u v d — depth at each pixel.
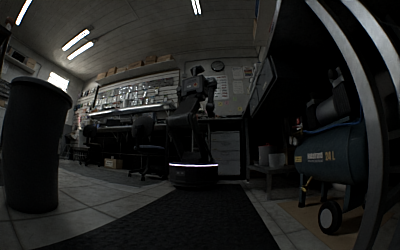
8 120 0.208
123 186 1.156
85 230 0.318
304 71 0.532
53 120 0.406
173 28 2.265
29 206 0.228
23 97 0.256
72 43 1.997
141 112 2.913
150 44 2.670
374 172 0.090
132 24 2.039
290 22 0.367
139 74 3.124
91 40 2.157
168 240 0.378
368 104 0.111
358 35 0.225
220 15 1.928
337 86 0.327
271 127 2.282
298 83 0.576
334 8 0.197
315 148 0.456
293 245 0.262
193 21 2.101
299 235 0.302
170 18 2.013
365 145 0.196
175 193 1.069
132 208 0.652
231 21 2.038
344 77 0.291
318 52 0.471
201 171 1.207
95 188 0.906
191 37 2.525
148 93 2.953
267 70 0.644
